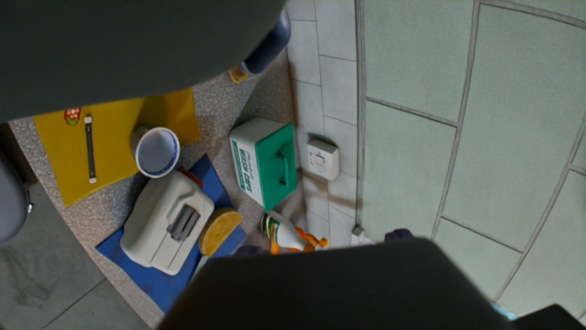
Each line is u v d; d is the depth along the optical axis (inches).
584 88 12.34
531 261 19.79
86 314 52.76
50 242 43.95
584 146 13.58
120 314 60.18
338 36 23.77
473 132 19.58
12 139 35.05
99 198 18.47
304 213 40.70
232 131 26.05
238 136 25.26
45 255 43.45
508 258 21.49
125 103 18.21
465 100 19.05
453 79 18.91
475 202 21.94
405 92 22.27
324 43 25.15
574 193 15.15
